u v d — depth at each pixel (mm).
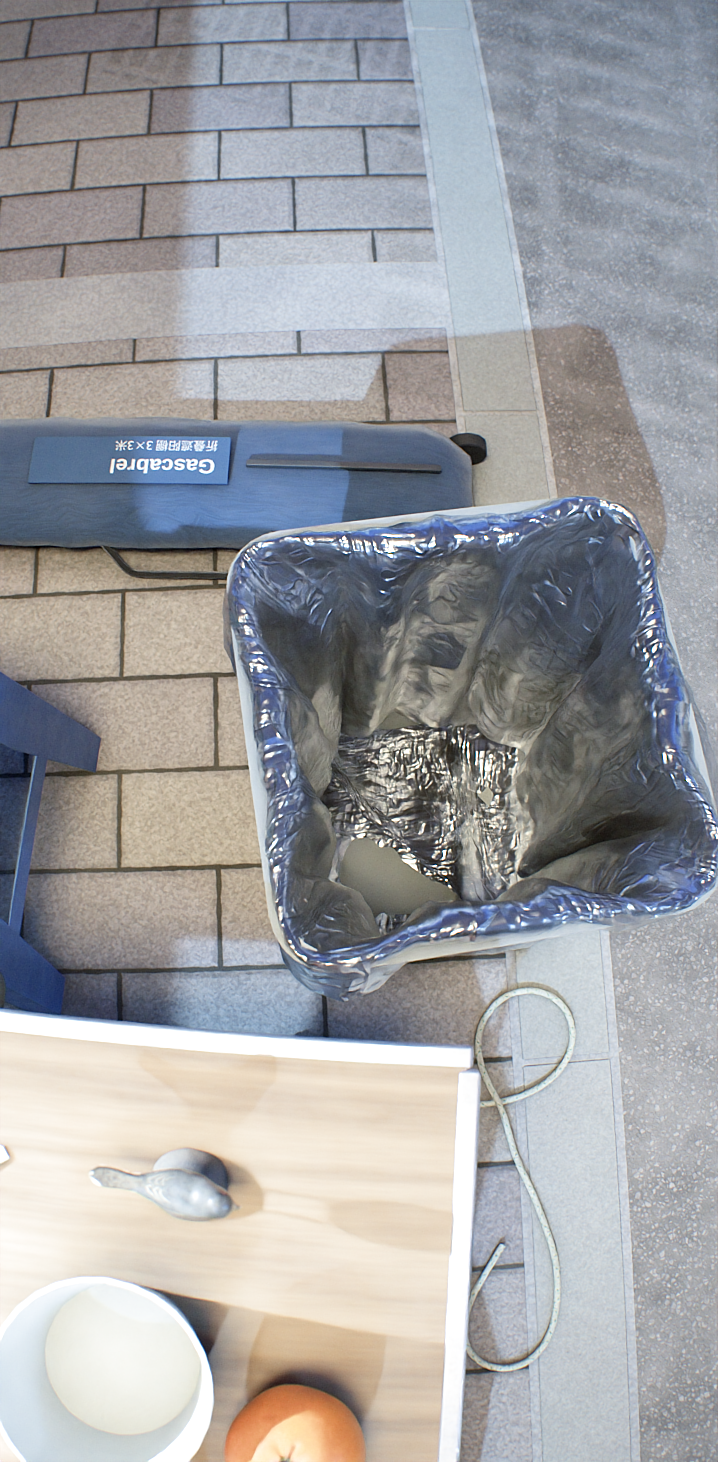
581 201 1506
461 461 1275
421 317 1428
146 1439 525
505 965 1166
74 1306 558
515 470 1353
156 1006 1147
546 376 1402
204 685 1261
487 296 1440
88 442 1250
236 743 1240
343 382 1393
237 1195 585
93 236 1471
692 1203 1085
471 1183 586
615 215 1499
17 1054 609
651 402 1393
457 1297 565
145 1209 581
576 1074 1127
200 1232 577
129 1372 546
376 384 1392
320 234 1474
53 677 1261
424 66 1593
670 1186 1091
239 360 1402
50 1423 514
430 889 1185
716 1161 1099
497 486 1345
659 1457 997
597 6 1663
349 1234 578
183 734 1242
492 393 1388
